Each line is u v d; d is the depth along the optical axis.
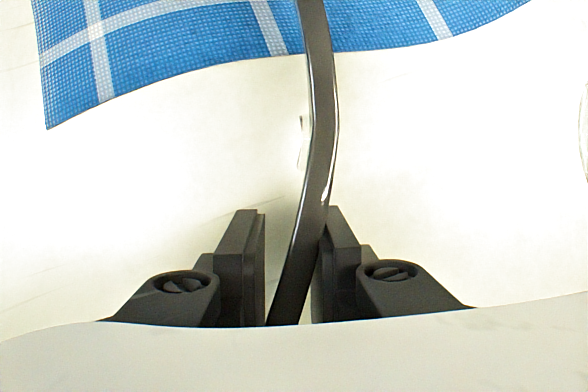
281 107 0.134
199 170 0.127
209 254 0.093
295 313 0.080
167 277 0.065
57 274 0.113
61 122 0.125
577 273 0.129
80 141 0.125
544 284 0.127
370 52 0.142
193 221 0.123
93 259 0.116
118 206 0.122
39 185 0.120
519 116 0.141
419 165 0.133
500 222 0.131
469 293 0.124
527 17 0.151
